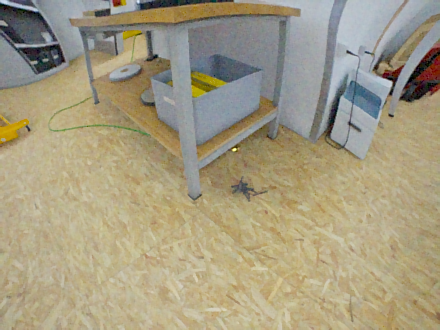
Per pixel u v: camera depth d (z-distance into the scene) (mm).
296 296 692
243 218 952
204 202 1012
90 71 1450
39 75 2538
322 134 1335
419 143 1311
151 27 568
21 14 2461
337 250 807
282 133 1337
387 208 914
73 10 2717
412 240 779
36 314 620
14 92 2273
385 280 669
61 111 1682
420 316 609
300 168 1140
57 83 2312
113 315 627
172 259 827
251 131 1068
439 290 662
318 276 738
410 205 913
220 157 1203
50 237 836
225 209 985
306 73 1061
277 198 1017
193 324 635
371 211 918
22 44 2323
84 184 1084
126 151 1251
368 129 1015
